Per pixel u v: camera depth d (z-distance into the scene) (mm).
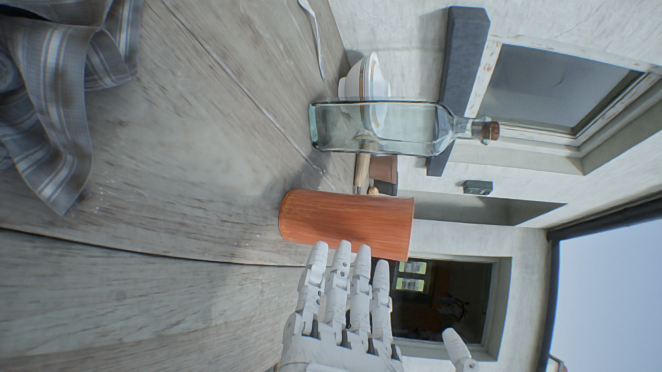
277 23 204
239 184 188
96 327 71
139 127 97
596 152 583
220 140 161
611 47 216
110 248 87
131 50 79
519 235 1698
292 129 267
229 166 174
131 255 97
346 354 107
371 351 122
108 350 74
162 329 111
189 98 127
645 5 131
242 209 194
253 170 205
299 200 252
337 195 251
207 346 148
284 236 259
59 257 59
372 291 181
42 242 53
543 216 1287
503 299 1675
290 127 262
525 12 243
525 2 228
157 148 111
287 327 119
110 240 85
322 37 319
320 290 144
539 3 218
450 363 1552
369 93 352
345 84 393
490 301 1874
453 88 425
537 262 1579
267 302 237
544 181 799
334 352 104
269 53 202
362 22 361
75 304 63
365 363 106
